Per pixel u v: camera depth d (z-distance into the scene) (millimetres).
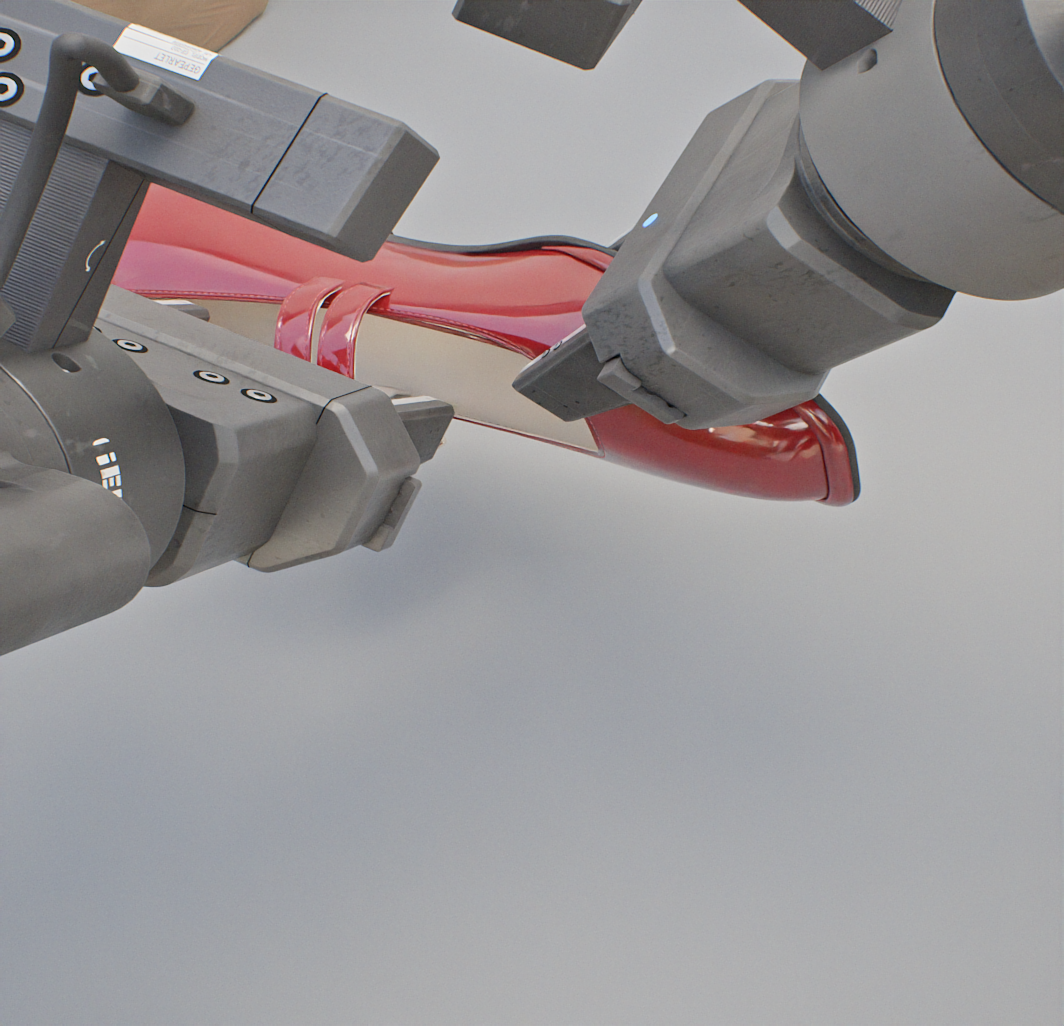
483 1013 681
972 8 499
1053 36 484
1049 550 775
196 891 707
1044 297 842
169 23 892
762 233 550
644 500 792
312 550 577
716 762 729
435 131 902
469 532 786
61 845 718
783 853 709
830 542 779
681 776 727
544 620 763
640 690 746
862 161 525
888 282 558
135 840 718
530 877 707
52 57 427
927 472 796
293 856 713
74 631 766
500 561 778
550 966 689
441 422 641
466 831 717
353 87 918
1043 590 765
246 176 459
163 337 577
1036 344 829
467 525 787
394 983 687
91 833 720
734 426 640
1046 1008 677
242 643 761
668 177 620
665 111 905
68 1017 684
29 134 474
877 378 821
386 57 928
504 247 694
